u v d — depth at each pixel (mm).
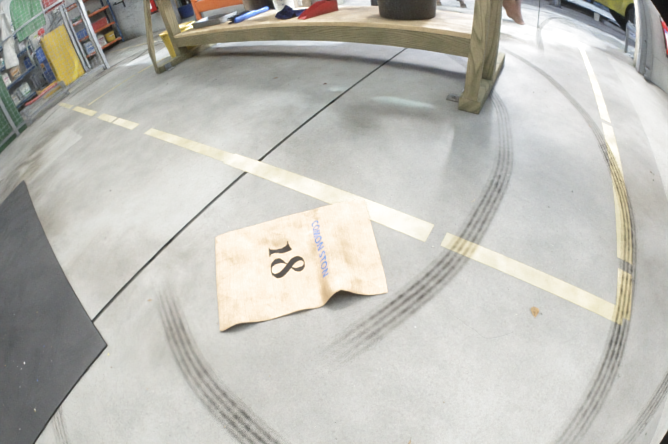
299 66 1300
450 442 337
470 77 764
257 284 553
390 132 822
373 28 1014
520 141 724
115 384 455
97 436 385
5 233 886
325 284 516
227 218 694
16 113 2016
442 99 918
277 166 795
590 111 796
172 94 1388
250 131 949
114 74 2305
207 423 402
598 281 430
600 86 929
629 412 256
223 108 1119
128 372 470
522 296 454
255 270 572
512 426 328
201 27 1666
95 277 639
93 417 410
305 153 814
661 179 540
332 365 442
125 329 532
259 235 630
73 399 433
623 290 401
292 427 387
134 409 422
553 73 1014
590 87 921
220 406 419
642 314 355
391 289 513
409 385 403
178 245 663
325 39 1170
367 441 360
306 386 426
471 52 715
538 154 680
